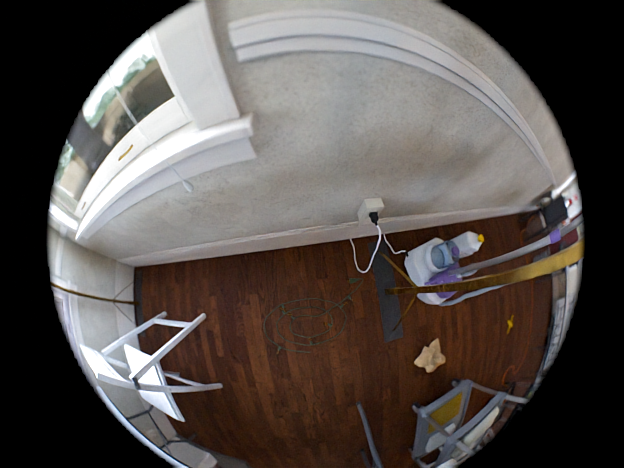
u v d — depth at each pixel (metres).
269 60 0.122
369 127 0.263
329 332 0.768
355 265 0.883
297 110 0.217
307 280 0.860
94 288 0.335
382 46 0.096
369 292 0.834
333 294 0.834
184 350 0.686
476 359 0.598
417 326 0.755
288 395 0.634
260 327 0.774
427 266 0.738
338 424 0.545
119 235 0.393
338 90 0.185
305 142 0.289
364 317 0.790
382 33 0.072
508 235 0.931
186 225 0.502
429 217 0.779
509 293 0.737
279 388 0.650
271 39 0.086
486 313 0.720
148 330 0.693
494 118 0.150
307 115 0.229
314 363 0.709
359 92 0.189
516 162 0.263
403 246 0.915
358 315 0.795
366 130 0.270
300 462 0.356
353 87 0.180
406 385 0.624
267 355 0.721
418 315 0.776
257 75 0.141
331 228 0.751
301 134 0.269
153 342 0.665
